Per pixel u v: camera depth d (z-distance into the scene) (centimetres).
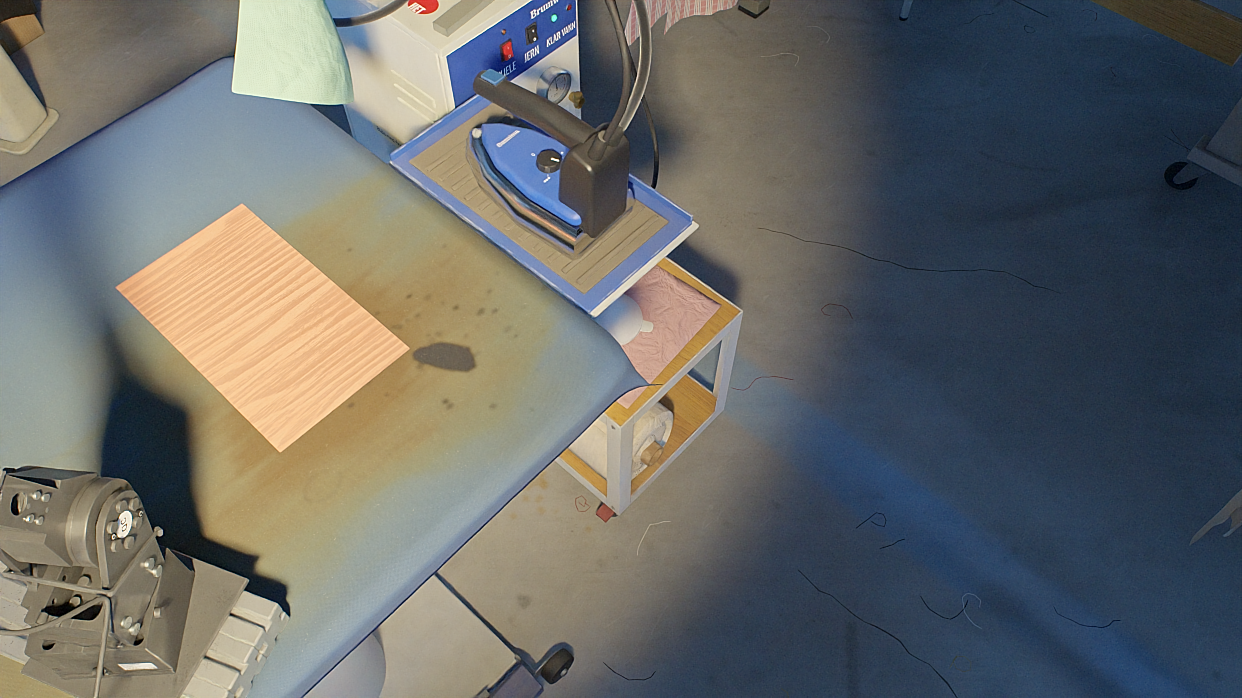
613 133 102.0
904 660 177.1
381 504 96.6
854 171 245.3
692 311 169.2
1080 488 196.4
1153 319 219.9
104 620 71.4
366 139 158.6
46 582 72.5
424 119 137.4
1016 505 194.3
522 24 131.3
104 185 120.6
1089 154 248.8
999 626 180.7
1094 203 239.4
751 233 233.9
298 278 112.6
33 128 248.2
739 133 252.9
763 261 229.1
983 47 272.0
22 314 109.8
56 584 72.4
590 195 105.6
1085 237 233.3
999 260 229.3
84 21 277.7
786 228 234.8
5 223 116.7
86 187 120.2
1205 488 196.4
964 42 273.2
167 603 81.1
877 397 208.3
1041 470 198.6
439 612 177.4
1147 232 234.2
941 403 207.5
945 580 185.6
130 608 75.8
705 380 210.6
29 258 114.3
